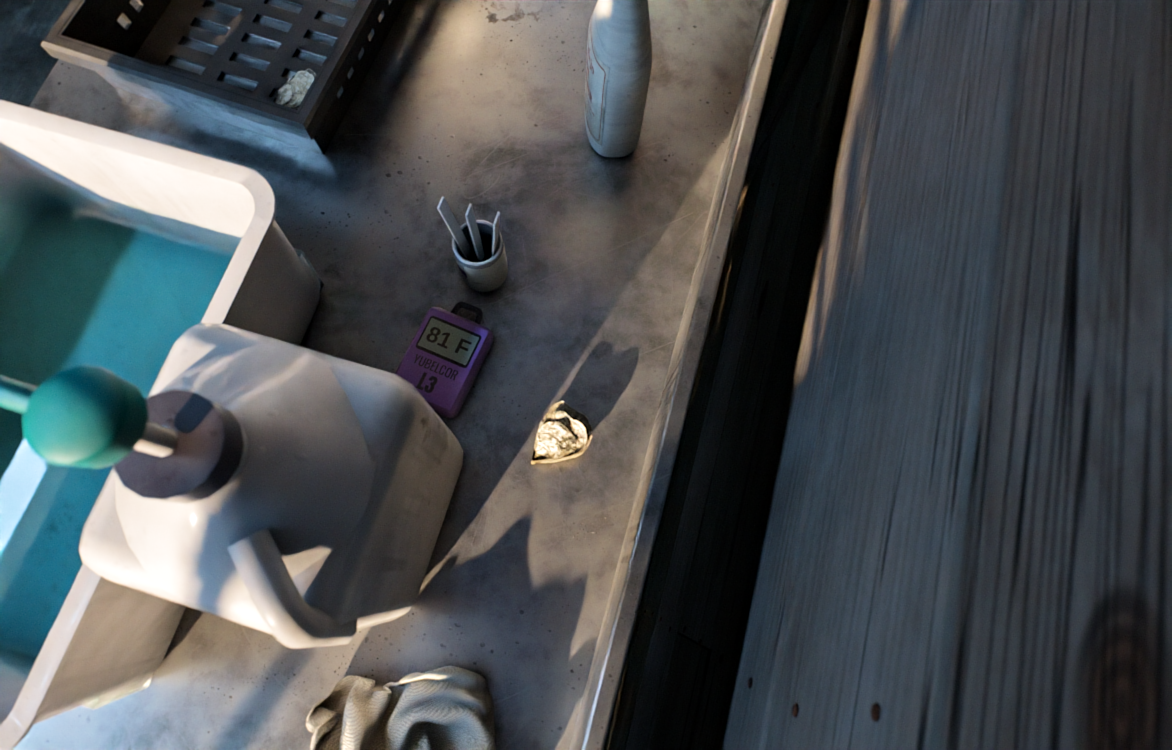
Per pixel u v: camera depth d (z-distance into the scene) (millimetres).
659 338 589
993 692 211
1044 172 266
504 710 501
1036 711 191
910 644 266
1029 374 239
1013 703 201
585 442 540
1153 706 156
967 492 260
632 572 435
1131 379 190
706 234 577
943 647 245
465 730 483
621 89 547
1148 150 210
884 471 335
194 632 516
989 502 241
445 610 522
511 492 549
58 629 377
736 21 691
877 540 321
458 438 562
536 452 542
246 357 354
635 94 556
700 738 534
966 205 327
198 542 309
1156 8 226
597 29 530
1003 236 284
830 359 475
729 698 487
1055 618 194
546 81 669
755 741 409
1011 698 202
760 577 495
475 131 651
